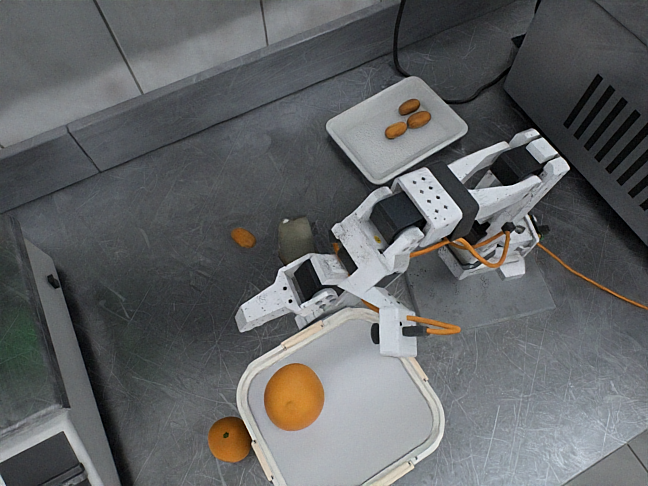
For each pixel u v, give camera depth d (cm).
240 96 75.0
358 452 38.6
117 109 66.7
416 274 64.3
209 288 65.6
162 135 73.9
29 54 56.2
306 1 69.0
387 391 40.6
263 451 38.1
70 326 60.7
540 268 65.9
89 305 64.9
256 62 70.9
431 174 38.1
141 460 56.4
